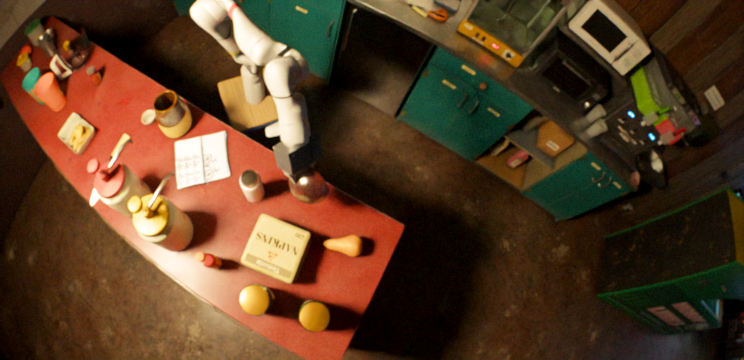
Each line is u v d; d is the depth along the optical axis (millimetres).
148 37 2057
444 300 1908
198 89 2033
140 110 948
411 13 1561
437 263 1996
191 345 1411
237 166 979
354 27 1730
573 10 1330
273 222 860
